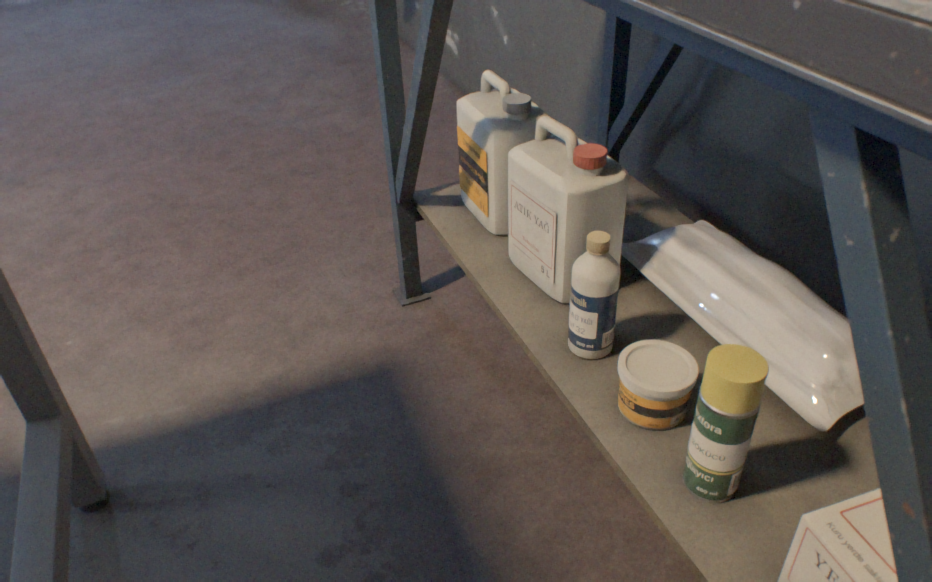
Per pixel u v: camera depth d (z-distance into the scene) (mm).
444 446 1327
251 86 2841
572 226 1142
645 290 1258
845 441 973
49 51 3316
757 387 794
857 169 445
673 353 1013
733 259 1153
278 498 1250
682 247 1224
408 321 1623
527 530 1177
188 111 2665
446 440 1338
